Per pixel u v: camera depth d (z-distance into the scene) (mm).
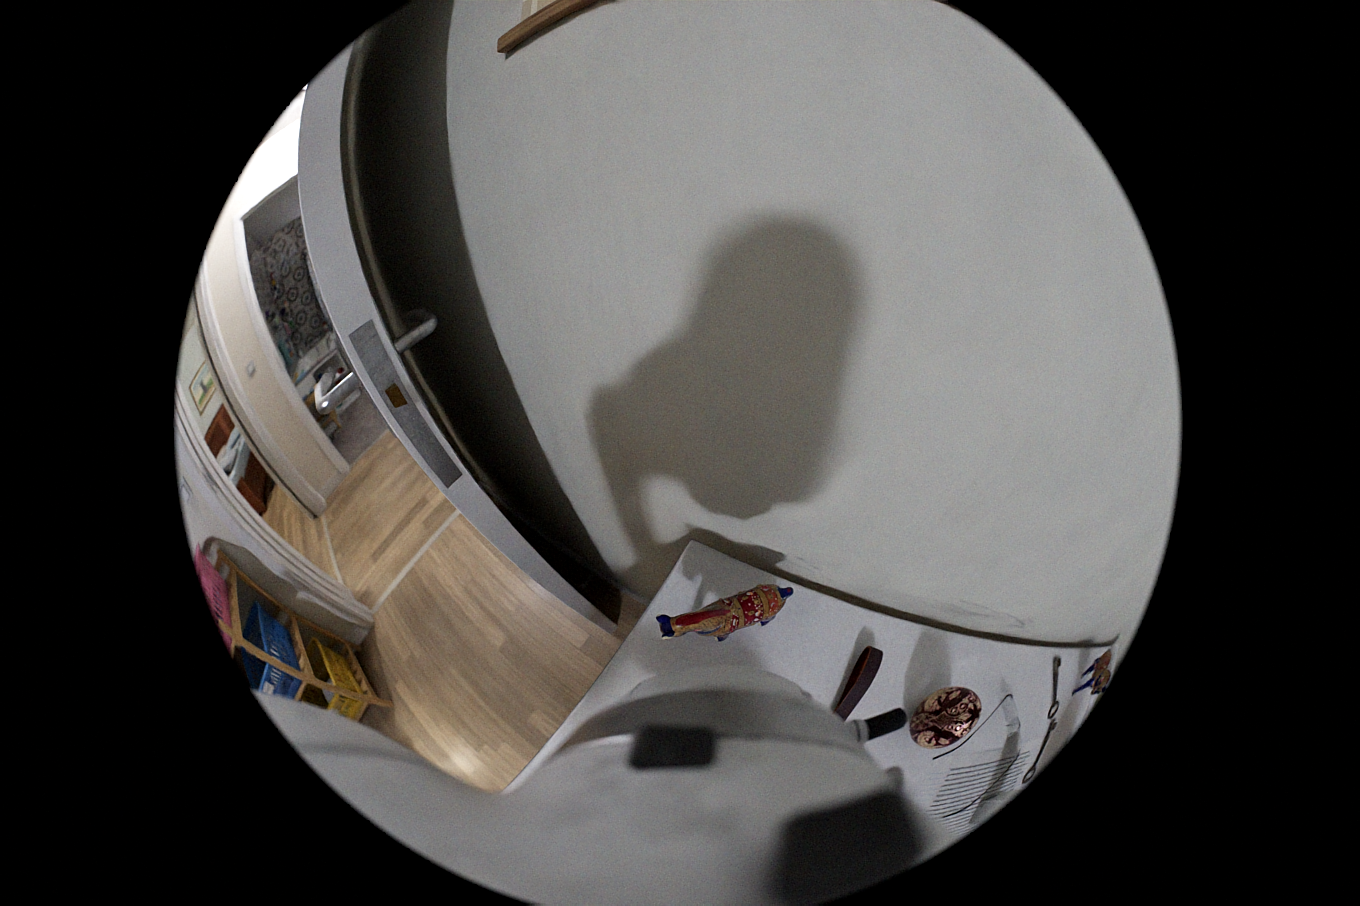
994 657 169
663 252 169
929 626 241
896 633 244
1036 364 84
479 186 192
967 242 80
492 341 350
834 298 138
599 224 175
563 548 1034
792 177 108
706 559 340
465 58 83
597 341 250
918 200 83
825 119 80
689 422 256
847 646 247
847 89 63
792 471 231
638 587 843
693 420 252
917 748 126
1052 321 66
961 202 71
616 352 247
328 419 1568
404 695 543
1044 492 106
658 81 93
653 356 229
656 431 288
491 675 722
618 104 110
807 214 117
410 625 784
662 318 202
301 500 919
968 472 144
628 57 84
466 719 564
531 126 135
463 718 564
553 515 781
